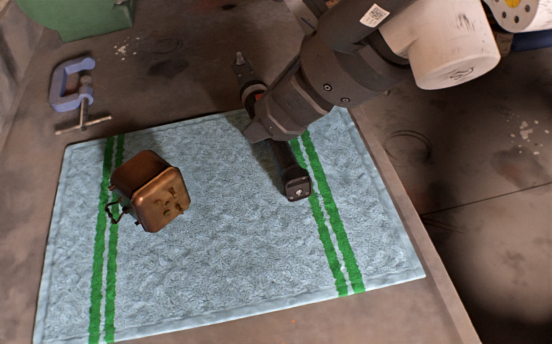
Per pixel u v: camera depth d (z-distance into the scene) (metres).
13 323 0.404
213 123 0.576
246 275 0.416
